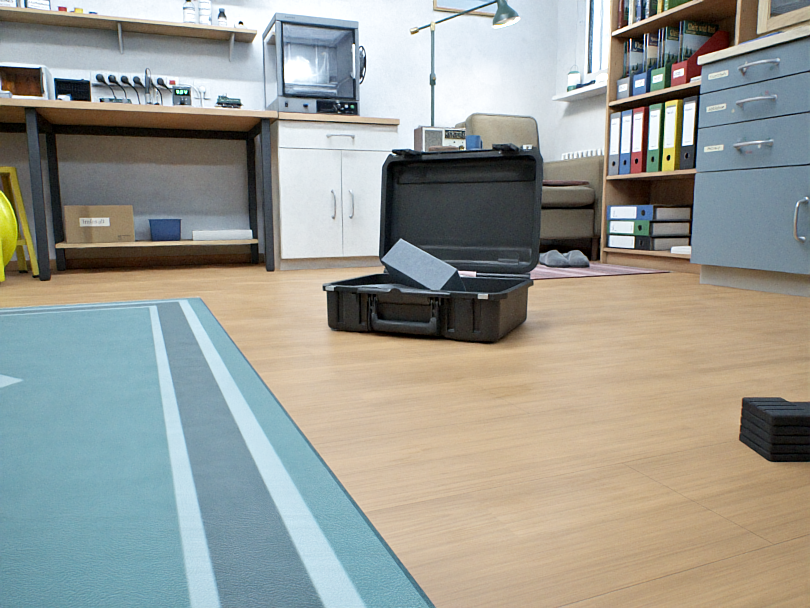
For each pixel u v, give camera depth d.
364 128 3.114
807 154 1.956
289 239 3.049
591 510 0.598
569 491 0.639
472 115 3.750
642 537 0.548
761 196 2.116
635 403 0.929
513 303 1.449
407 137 3.830
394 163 1.790
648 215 3.032
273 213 3.211
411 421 0.856
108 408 0.904
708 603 0.454
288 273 2.938
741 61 2.155
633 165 3.100
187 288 2.378
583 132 3.936
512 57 4.022
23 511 0.591
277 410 0.891
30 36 3.038
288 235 3.045
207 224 3.464
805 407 0.737
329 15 3.558
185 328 1.528
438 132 3.291
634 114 3.072
